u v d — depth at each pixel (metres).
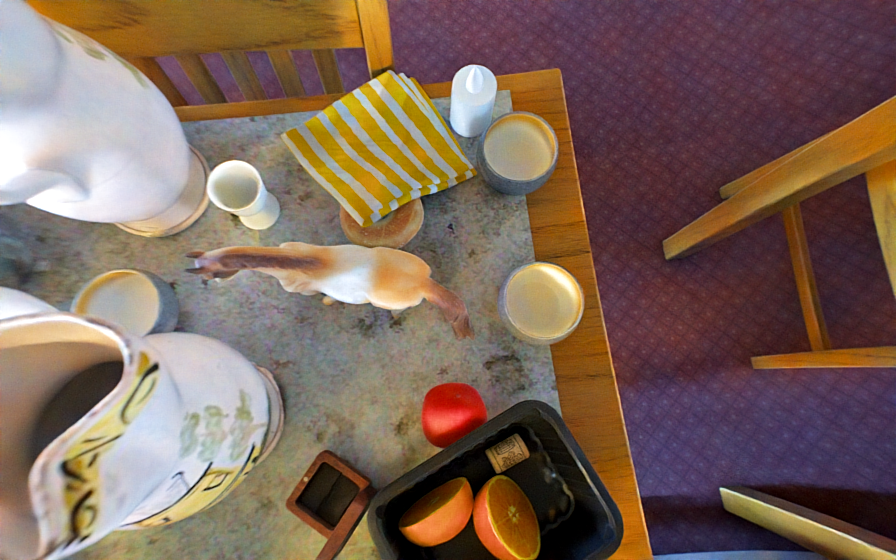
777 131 1.359
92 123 0.374
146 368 0.269
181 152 0.449
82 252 0.527
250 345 0.510
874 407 1.234
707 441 1.216
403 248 0.529
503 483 0.462
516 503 0.460
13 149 0.363
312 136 0.546
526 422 0.476
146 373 0.269
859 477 1.207
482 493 0.441
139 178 0.414
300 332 0.513
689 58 1.397
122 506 0.275
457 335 0.482
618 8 1.425
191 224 0.533
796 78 1.384
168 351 0.348
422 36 1.410
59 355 0.308
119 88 0.389
